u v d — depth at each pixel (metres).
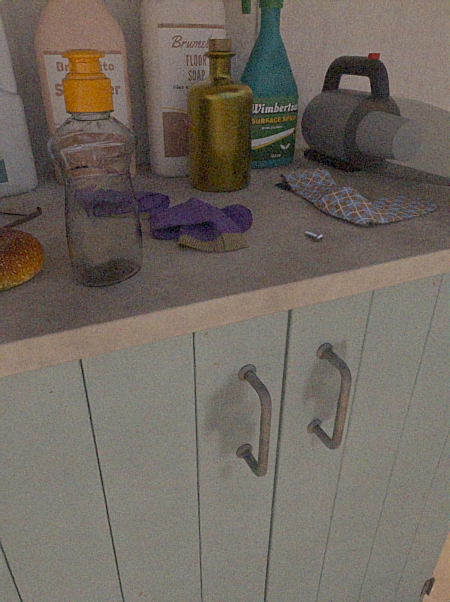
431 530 0.747
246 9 0.618
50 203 0.558
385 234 0.464
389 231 0.472
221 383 0.408
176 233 0.460
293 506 0.546
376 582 0.749
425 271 0.430
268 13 0.633
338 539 0.629
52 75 0.557
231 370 0.406
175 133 0.633
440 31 0.874
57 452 0.368
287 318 0.406
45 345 0.305
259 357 0.413
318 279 0.379
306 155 0.772
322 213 0.523
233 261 0.406
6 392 0.326
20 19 0.606
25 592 0.424
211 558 0.524
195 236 0.444
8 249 0.356
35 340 0.301
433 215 0.516
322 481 0.547
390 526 0.678
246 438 0.455
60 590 0.442
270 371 0.427
